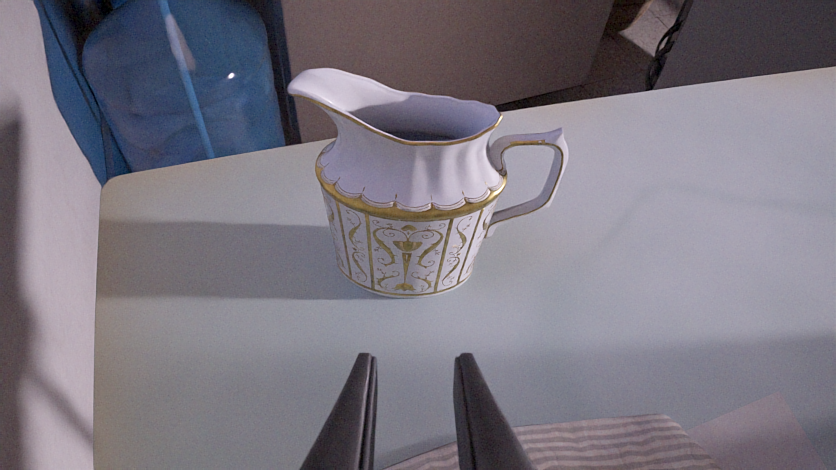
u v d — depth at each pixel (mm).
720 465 250
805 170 359
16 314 481
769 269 313
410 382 268
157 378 262
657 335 287
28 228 566
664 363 278
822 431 260
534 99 1501
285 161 342
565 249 315
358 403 131
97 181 922
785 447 255
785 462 251
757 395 270
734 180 351
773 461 251
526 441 246
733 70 721
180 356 269
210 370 266
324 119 1163
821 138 378
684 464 236
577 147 359
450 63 1174
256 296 290
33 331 506
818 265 316
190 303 285
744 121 383
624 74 1583
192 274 295
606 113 379
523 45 1212
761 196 344
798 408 267
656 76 1209
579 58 1312
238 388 262
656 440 245
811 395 271
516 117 372
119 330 275
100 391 257
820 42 640
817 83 413
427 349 278
